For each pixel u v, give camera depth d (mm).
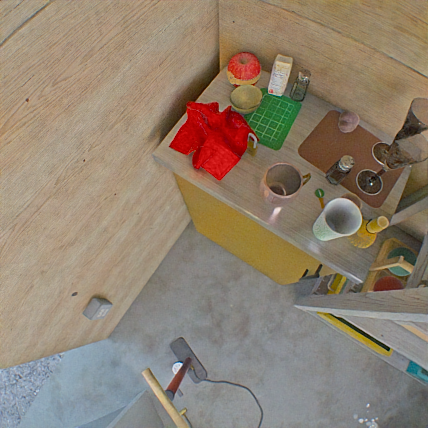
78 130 518
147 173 861
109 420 1141
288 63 640
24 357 765
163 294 1508
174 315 1472
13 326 645
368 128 700
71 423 1306
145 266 1355
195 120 706
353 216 539
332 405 1297
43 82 394
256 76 696
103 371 1391
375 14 469
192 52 702
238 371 1373
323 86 708
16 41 317
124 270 1137
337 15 521
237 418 1301
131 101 608
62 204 592
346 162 572
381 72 571
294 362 1375
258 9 616
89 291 947
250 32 692
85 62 441
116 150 661
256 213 639
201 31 679
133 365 1398
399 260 785
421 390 1283
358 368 1347
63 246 677
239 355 1397
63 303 825
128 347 1428
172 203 1204
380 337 900
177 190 1171
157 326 1457
